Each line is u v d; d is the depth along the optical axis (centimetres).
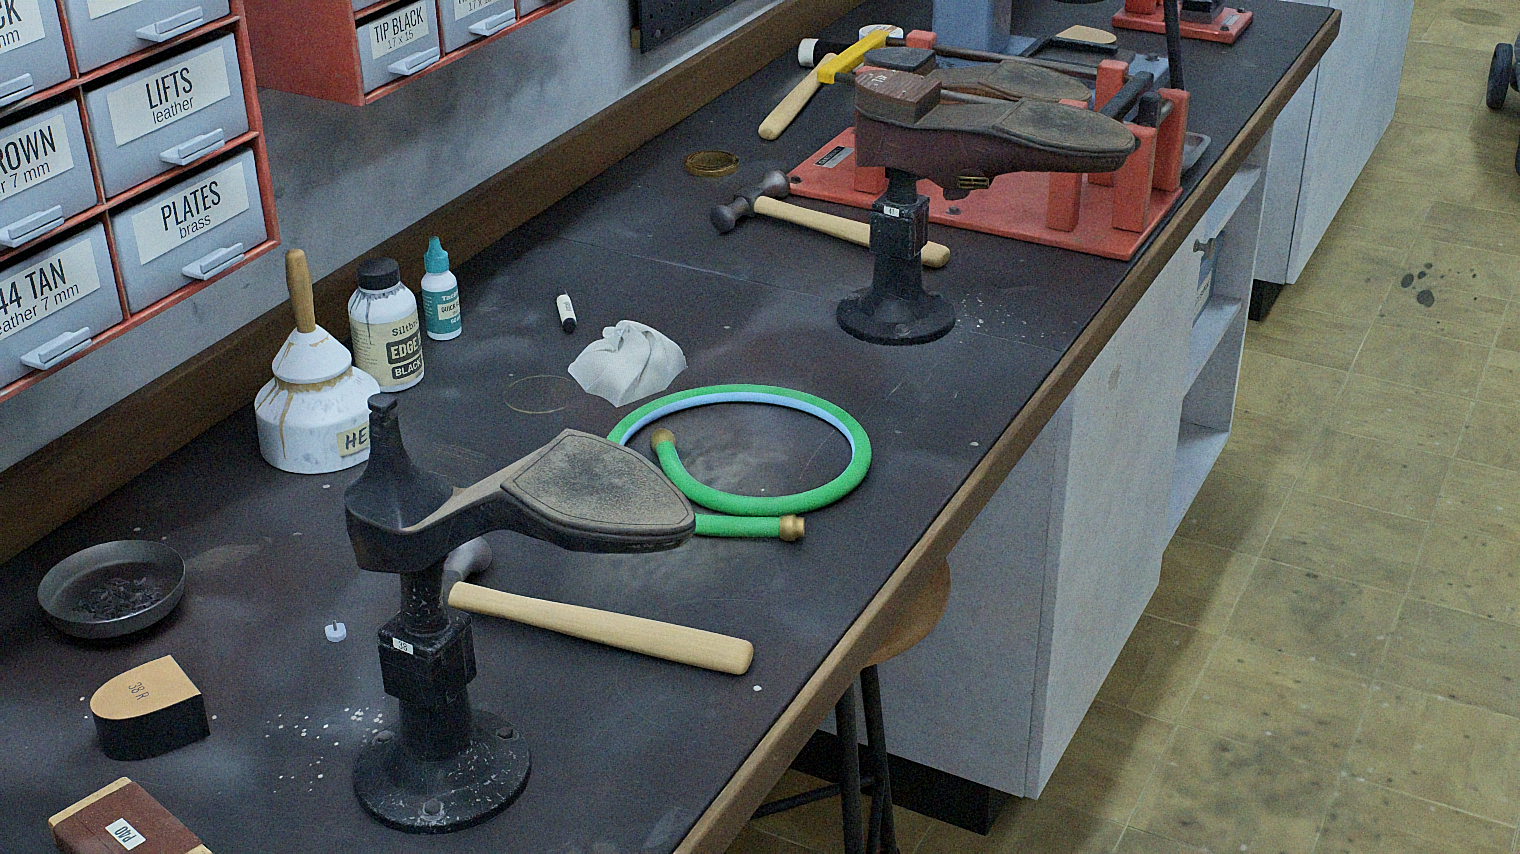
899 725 237.6
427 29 156.2
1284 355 358.0
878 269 178.7
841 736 190.1
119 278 126.8
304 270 153.2
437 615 115.5
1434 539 301.2
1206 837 240.5
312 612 140.3
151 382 158.5
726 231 201.1
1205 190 212.2
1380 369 352.7
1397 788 248.4
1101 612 240.7
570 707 130.0
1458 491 314.0
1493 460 322.8
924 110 169.2
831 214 205.7
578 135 210.0
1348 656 274.0
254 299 169.0
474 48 162.5
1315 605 285.4
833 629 137.7
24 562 146.6
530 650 135.8
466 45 162.2
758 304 186.0
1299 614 283.4
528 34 199.3
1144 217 196.5
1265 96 238.3
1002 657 223.6
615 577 144.0
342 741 126.9
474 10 161.7
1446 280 386.8
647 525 100.0
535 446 161.7
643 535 100.0
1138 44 256.8
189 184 130.7
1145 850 238.5
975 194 207.4
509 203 200.3
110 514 152.7
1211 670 271.4
